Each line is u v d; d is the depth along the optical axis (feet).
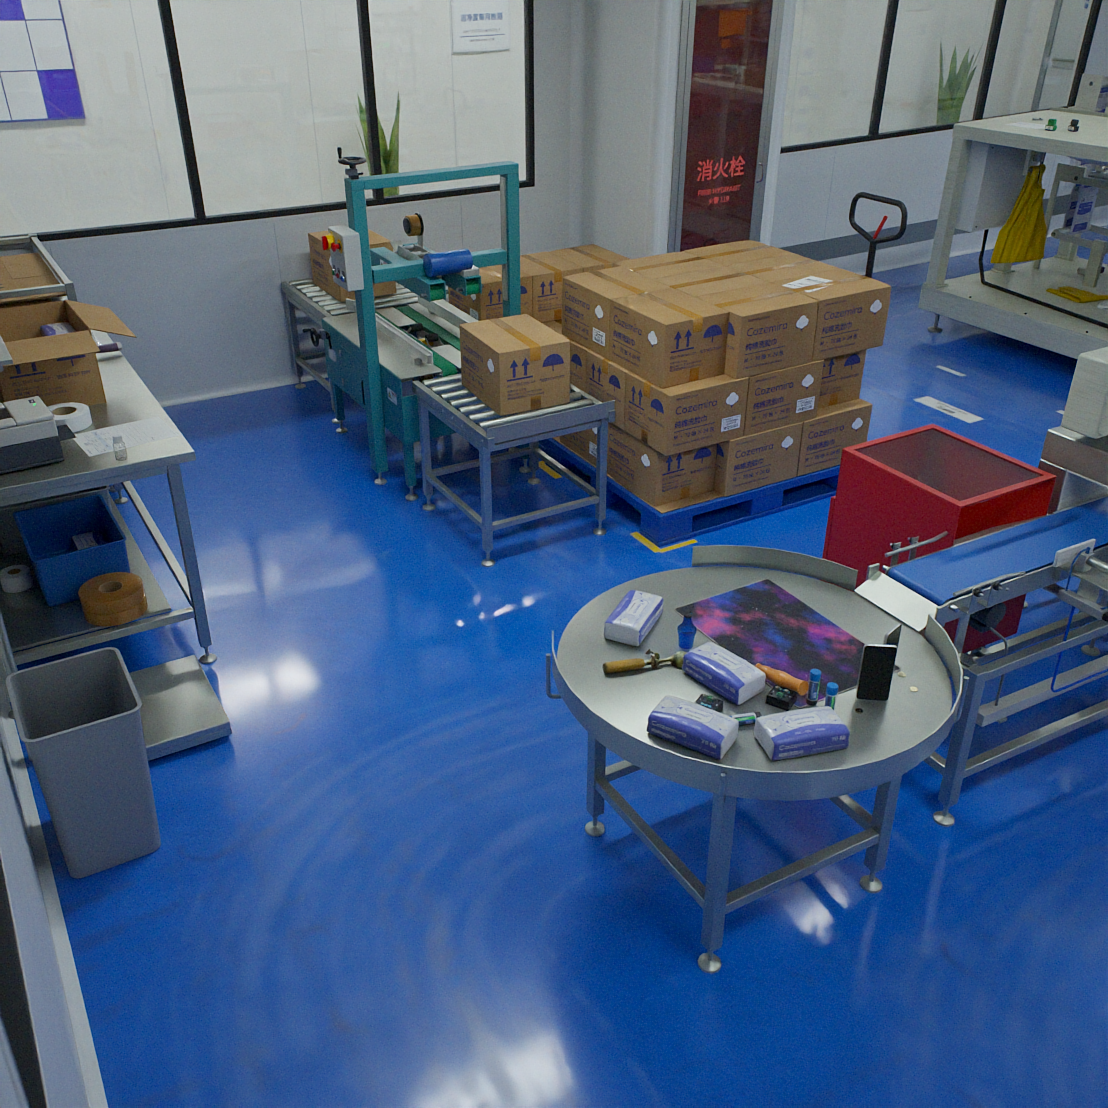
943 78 35.350
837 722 8.523
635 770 10.843
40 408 11.852
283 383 21.773
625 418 16.025
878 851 10.056
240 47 25.996
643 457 15.899
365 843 10.877
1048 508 11.738
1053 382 21.391
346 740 12.244
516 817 11.163
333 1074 8.750
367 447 19.127
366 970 9.581
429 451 16.614
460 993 9.366
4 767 9.470
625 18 20.392
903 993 9.359
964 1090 8.623
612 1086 8.632
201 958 9.727
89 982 9.546
